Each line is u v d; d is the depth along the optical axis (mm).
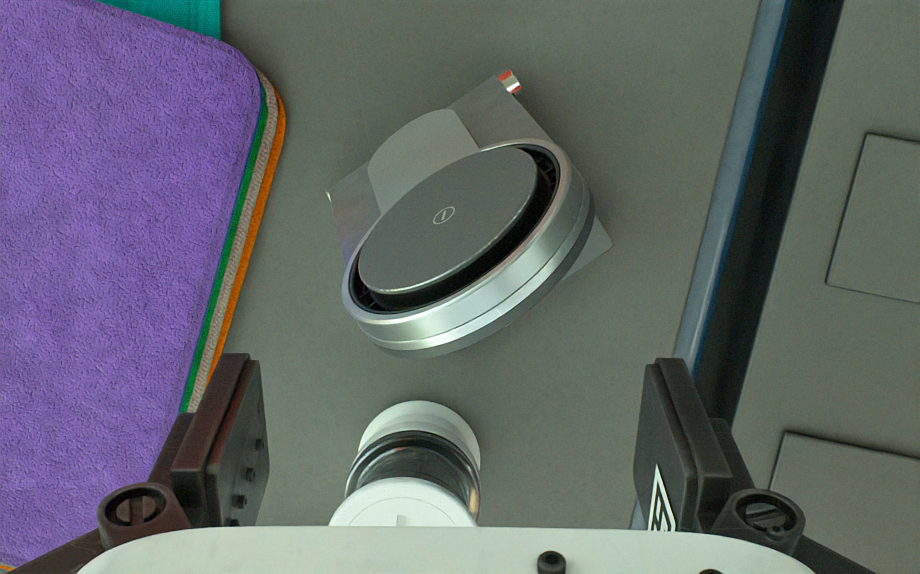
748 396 369
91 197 347
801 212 356
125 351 356
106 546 141
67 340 356
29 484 366
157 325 354
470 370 366
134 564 116
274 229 358
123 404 360
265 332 365
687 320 364
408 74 347
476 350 364
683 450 159
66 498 366
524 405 367
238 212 351
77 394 359
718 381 399
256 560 116
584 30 343
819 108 350
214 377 176
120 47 337
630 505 373
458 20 344
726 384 387
